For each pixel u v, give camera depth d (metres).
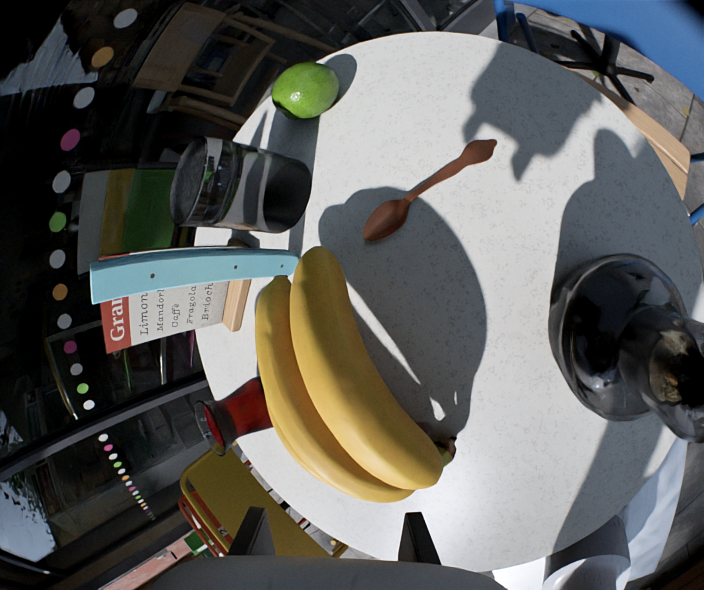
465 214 0.137
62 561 0.702
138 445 2.086
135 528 1.380
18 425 0.973
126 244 0.496
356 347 0.123
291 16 0.521
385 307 0.187
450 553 0.223
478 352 0.161
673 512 0.129
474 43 0.069
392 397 0.128
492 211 0.128
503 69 0.074
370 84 0.125
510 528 0.179
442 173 0.131
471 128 0.111
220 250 0.155
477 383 0.167
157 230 0.577
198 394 2.274
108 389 0.801
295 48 0.682
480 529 0.196
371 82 0.124
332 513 0.304
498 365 0.156
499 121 0.099
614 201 0.081
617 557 0.135
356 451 0.117
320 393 0.117
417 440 0.122
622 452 0.116
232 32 0.538
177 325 0.230
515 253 0.130
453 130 0.117
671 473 0.137
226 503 0.531
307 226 0.200
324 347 0.117
